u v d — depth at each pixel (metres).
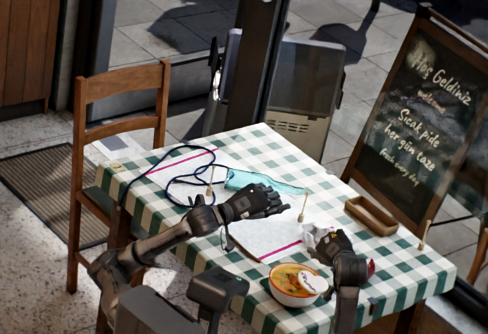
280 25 4.132
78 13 5.132
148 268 4.425
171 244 3.171
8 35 4.922
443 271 3.416
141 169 3.605
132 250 3.213
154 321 2.395
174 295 4.308
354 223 3.559
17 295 4.143
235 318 4.254
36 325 4.020
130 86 4.025
